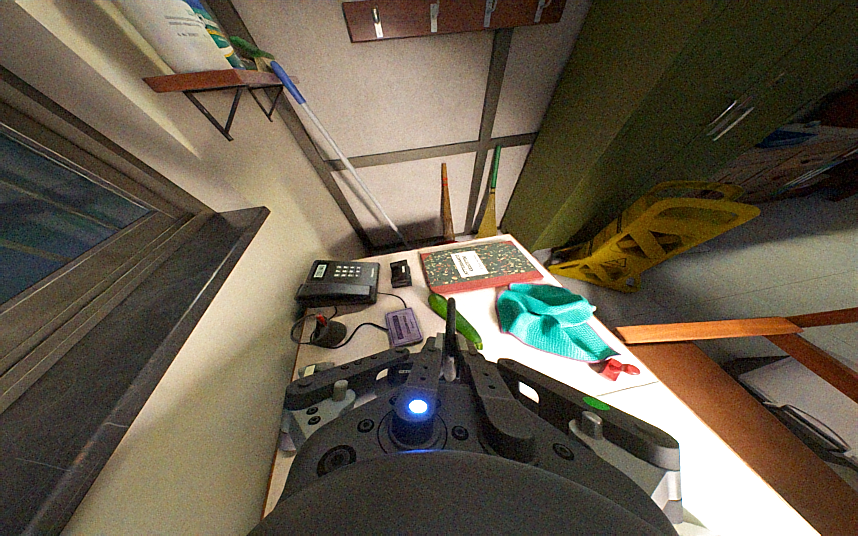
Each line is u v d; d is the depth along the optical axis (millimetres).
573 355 391
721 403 524
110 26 301
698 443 297
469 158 1152
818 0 495
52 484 151
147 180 378
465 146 1063
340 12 621
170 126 345
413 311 490
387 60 734
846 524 381
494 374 77
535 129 1072
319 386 69
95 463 168
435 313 495
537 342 421
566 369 382
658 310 1144
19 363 206
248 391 337
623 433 56
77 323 247
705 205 706
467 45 738
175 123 355
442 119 944
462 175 1248
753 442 468
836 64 648
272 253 504
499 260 588
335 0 600
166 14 289
